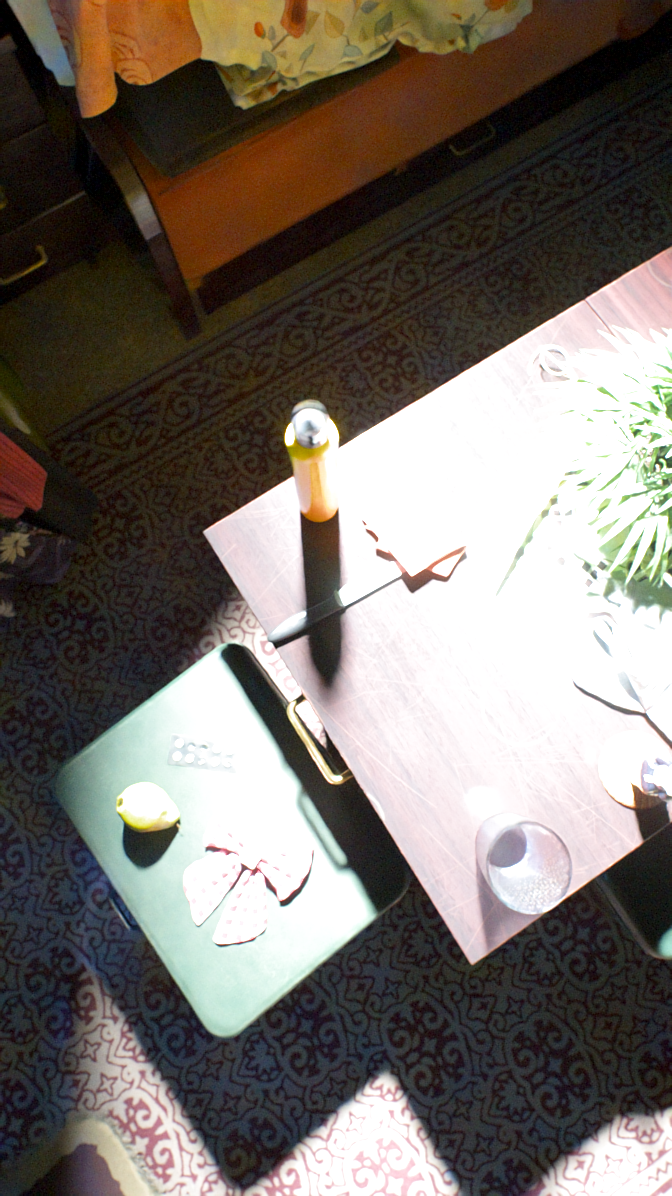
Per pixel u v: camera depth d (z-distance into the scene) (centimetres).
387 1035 118.3
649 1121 115.0
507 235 150.1
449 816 69.3
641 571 74.0
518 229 150.3
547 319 145.7
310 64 97.1
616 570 74.1
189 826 86.0
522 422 77.8
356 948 121.2
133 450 141.2
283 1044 118.3
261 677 90.8
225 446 141.0
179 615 134.0
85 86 84.0
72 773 88.2
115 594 135.0
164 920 84.2
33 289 150.0
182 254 119.3
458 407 78.3
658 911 83.5
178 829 86.0
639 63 154.5
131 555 136.6
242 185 112.1
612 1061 116.9
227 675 90.3
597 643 72.4
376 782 70.1
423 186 148.1
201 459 140.5
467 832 68.9
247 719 88.9
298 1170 114.5
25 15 85.5
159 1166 114.9
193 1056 118.2
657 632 71.0
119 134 106.3
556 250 149.1
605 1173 113.6
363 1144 115.0
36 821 126.5
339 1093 116.6
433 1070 117.1
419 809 69.5
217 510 138.2
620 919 86.9
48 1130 116.3
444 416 78.1
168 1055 118.3
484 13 101.5
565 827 68.9
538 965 120.1
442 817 69.3
